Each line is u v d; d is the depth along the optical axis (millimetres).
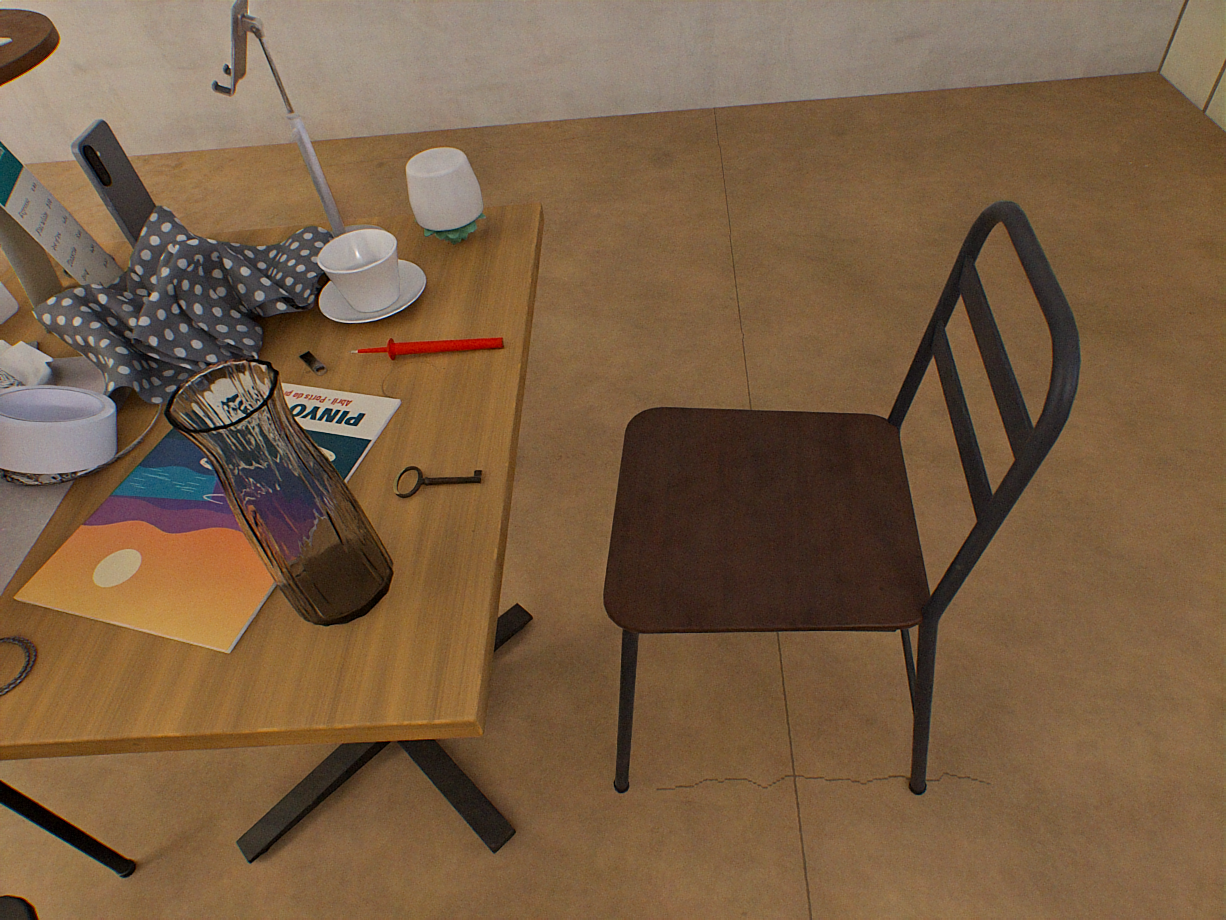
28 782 1318
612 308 2080
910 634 1356
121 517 683
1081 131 2501
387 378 788
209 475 709
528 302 858
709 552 963
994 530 751
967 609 1379
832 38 2686
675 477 1051
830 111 2760
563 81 2811
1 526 694
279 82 814
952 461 1614
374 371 798
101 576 639
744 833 1160
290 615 602
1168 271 1974
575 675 1362
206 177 2857
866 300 2005
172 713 554
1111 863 1089
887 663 1324
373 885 1158
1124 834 1112
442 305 866
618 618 911
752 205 2372
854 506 990
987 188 2320
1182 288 1924
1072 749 1199
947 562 1449
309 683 560
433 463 700
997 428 1664
